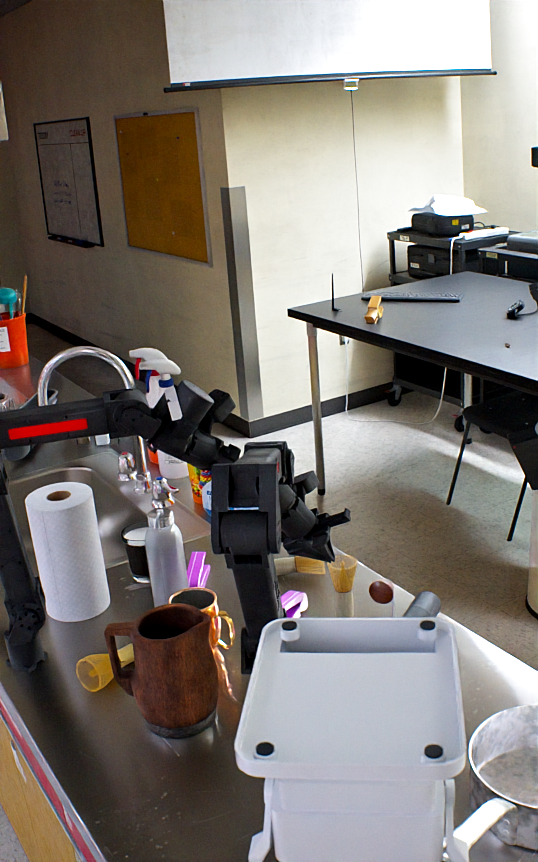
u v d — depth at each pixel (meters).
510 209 5.074
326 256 4.964
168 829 1.126
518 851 1.037
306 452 4.753
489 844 1.053
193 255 5.047
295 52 4.089
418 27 4.411
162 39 4.768
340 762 0.625
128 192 5.625
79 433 1.382
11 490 2.289
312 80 4.164
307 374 5.103
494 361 2.997
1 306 4.086
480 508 3.960
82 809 1.170
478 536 3.717
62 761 1.267
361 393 5.341
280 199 4.718
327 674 0.743
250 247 4.699
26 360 3.383
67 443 2.532
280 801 0.750
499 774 1.162
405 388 5.515
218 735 1.303
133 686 1.306
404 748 0.646
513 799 1.114
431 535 3.764
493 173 5.114
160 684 1.263
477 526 3.802
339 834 0.742
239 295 4.738
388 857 0.745
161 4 4.680
